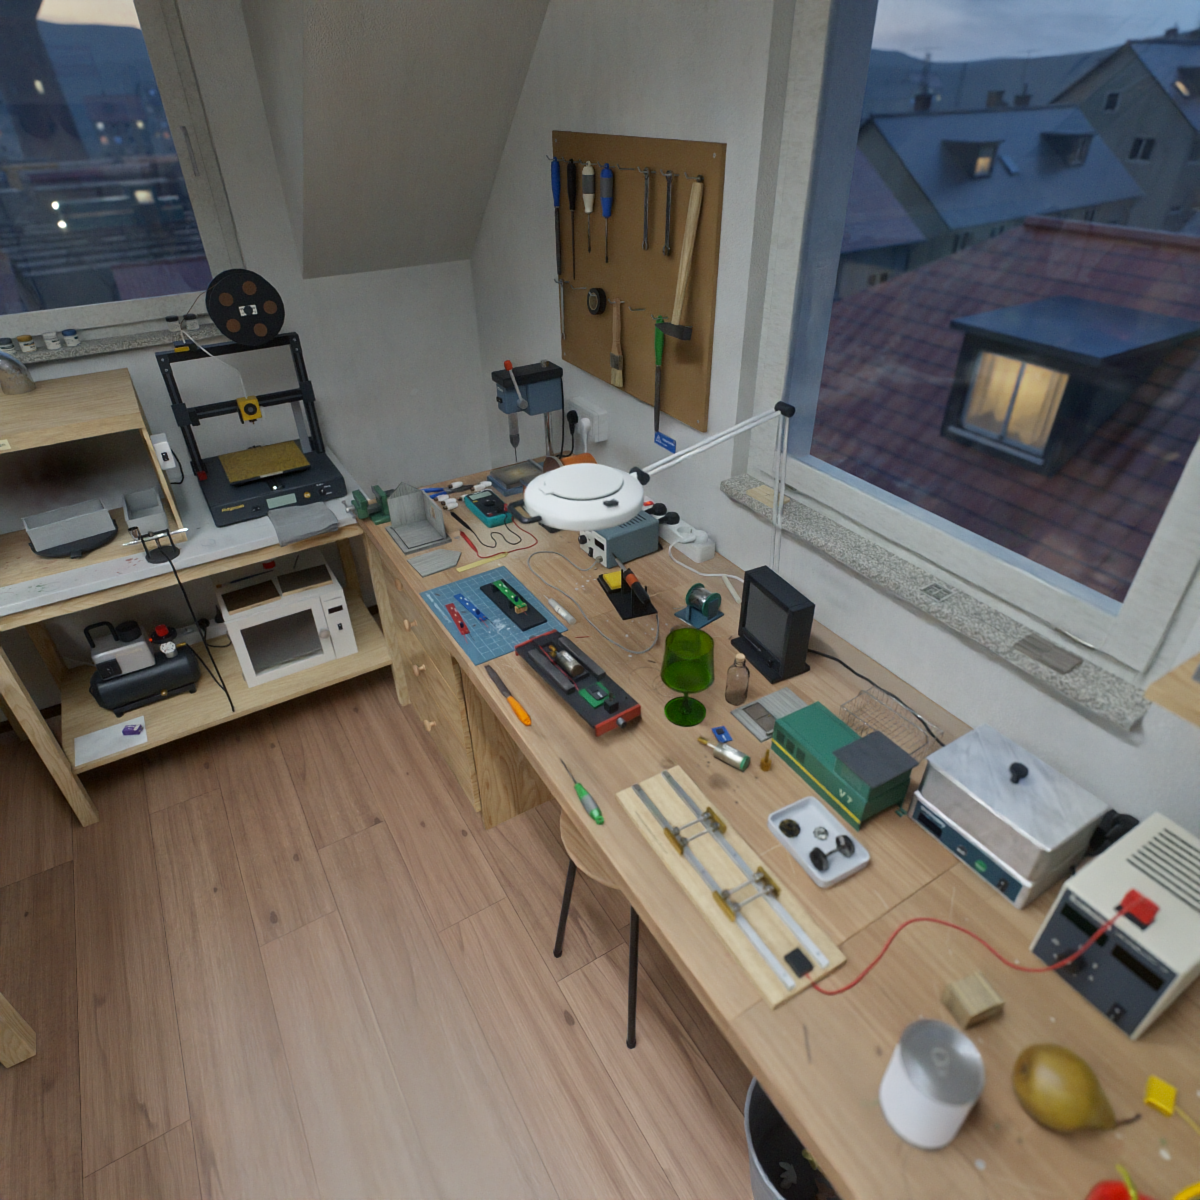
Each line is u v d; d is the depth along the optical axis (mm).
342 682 2649
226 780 2280
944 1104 732
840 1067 859
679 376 1704
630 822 1147
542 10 1733
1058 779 1037
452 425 2787
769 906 1014
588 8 1607
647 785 1192
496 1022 1681
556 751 1272
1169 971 802
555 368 1979
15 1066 1617
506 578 1714
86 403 1846
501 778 2044
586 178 1726
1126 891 872
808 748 1180
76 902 1943
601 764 1246
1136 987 843
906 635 1376
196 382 2279
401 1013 1700
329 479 2148
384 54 1682
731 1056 1616
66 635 2430
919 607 1292
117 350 2112
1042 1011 908
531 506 1148
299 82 1690
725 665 1453
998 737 1105
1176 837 933
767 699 1365
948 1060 763
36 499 2031
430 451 2790
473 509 1957
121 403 1843
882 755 1115
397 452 2724
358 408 2574
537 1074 1591
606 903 1921
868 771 1089
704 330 1581
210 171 2090
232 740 2419
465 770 2011
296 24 1580
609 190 1679
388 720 2487
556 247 1948
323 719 2495
